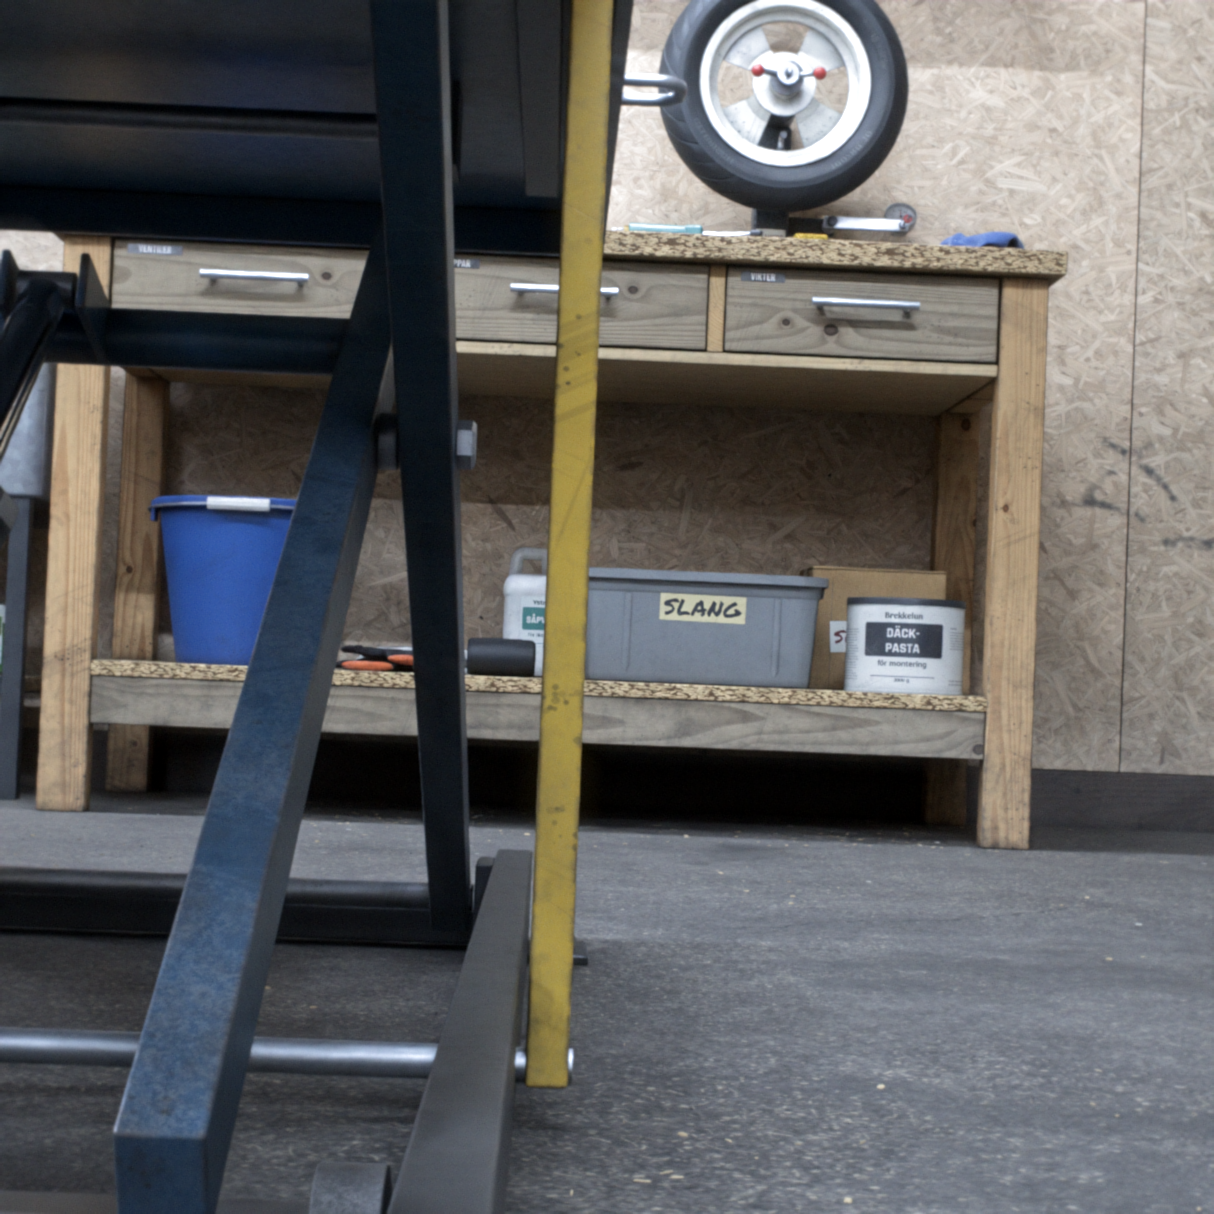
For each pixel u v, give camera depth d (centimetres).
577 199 119.1
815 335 339.8
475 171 217.4
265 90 189.7
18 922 189.8
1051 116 403.1
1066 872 300.4
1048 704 400.0
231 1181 103.7
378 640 397.7
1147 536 401.3
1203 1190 110.4
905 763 400.4
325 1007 156.8
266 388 398.5
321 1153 110.4
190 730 396.5
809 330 339.8
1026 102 403.0
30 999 154.9
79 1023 145.8
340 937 190.3
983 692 341.6
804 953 199.3
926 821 389.9
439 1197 66.7
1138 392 402.0
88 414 336.8
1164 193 403.1
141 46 177.6
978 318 340.4
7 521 115.0
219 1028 78.0
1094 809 399.8
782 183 374.5
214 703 336.4
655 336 339.3
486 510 398.8
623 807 397.9
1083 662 400.4
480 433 399.2
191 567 344.2
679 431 400.0
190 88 190.1
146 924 190.0
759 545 399.7
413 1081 130.4
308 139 206.9
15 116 185.9
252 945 82.8
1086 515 401.1
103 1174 104.0
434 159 105.5
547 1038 117.8
